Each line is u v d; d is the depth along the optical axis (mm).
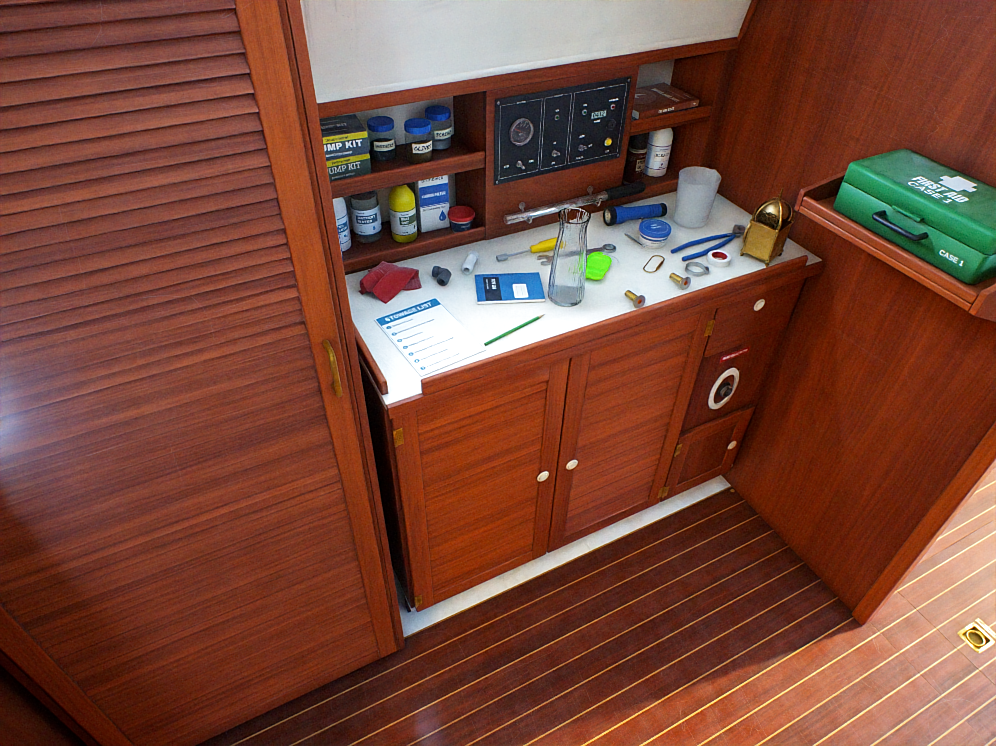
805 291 1694
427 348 1345
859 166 1275
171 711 1443
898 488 1618
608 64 1514
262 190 843
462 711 1667
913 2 1262
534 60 1421
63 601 1109
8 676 1211
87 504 1013
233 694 1514
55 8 643
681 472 1996
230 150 793
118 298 845
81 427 927
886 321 1513
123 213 786
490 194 1582
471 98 1491
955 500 1478
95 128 717
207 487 1100
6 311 791
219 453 1069
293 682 1602
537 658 1769
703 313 1533
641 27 1483
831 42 1433
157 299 863
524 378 1378
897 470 1605
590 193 1715
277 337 983
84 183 748
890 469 1623
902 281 1450
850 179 1295
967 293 1114
